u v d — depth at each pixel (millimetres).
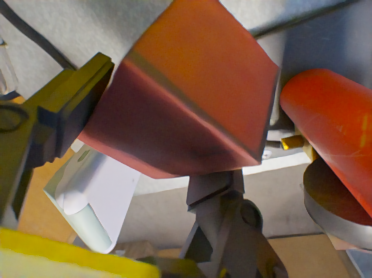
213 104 54
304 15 141
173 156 78
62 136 62
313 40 139
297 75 152
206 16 63
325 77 132
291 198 1074
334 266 1074
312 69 149
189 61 53
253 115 64
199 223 80
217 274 51
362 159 83
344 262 1066
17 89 197
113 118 67
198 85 53
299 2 136
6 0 151
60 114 55
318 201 123
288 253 1202
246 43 73
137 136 74
